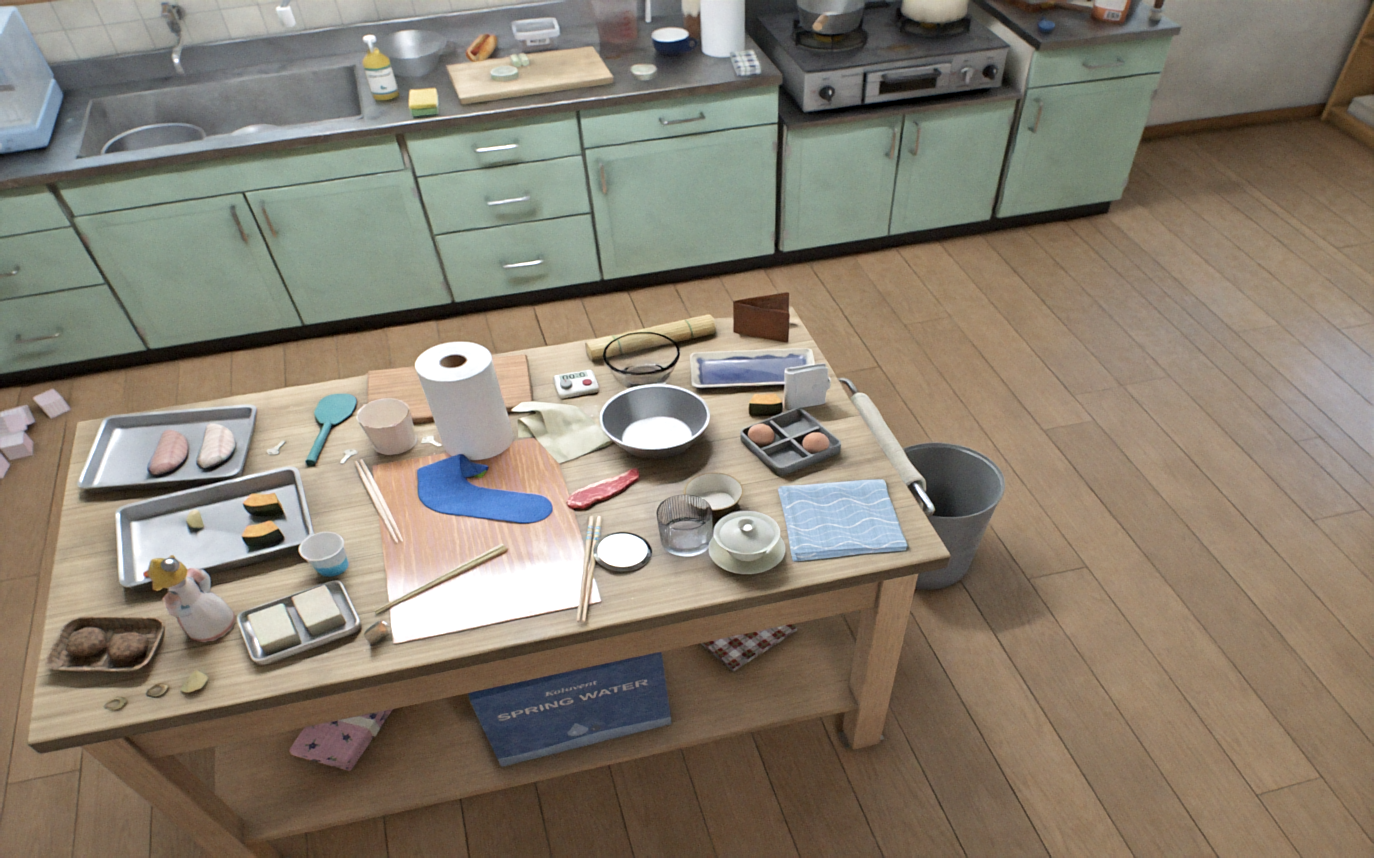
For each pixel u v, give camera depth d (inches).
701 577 67.89
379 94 119.10
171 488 74.85
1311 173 163.41
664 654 91.34
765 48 136.05
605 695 79.50
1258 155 167.64
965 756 93.21
